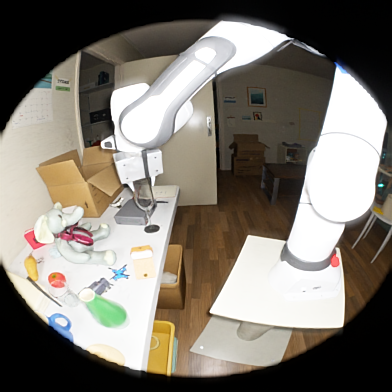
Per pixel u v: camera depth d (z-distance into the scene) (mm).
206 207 2197
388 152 2644
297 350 527
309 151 3291
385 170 1295
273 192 2054
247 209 2100
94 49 777
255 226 1772
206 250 1494
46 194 693
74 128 879
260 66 2410
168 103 230
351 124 161
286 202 2201
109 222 680
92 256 437
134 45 1363
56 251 459
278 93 2700
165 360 473
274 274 397
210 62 181
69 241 436
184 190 2134
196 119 1715
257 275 437
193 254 1454
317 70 1982
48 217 383
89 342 208
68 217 428
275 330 710
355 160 154
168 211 748
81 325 249
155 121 247
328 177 173
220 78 2605
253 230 1713
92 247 488
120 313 255
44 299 275
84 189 641
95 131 2401
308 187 214
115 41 961
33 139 556
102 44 800
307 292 338
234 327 782
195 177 2053
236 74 2551
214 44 159
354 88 133
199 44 162
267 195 2357
